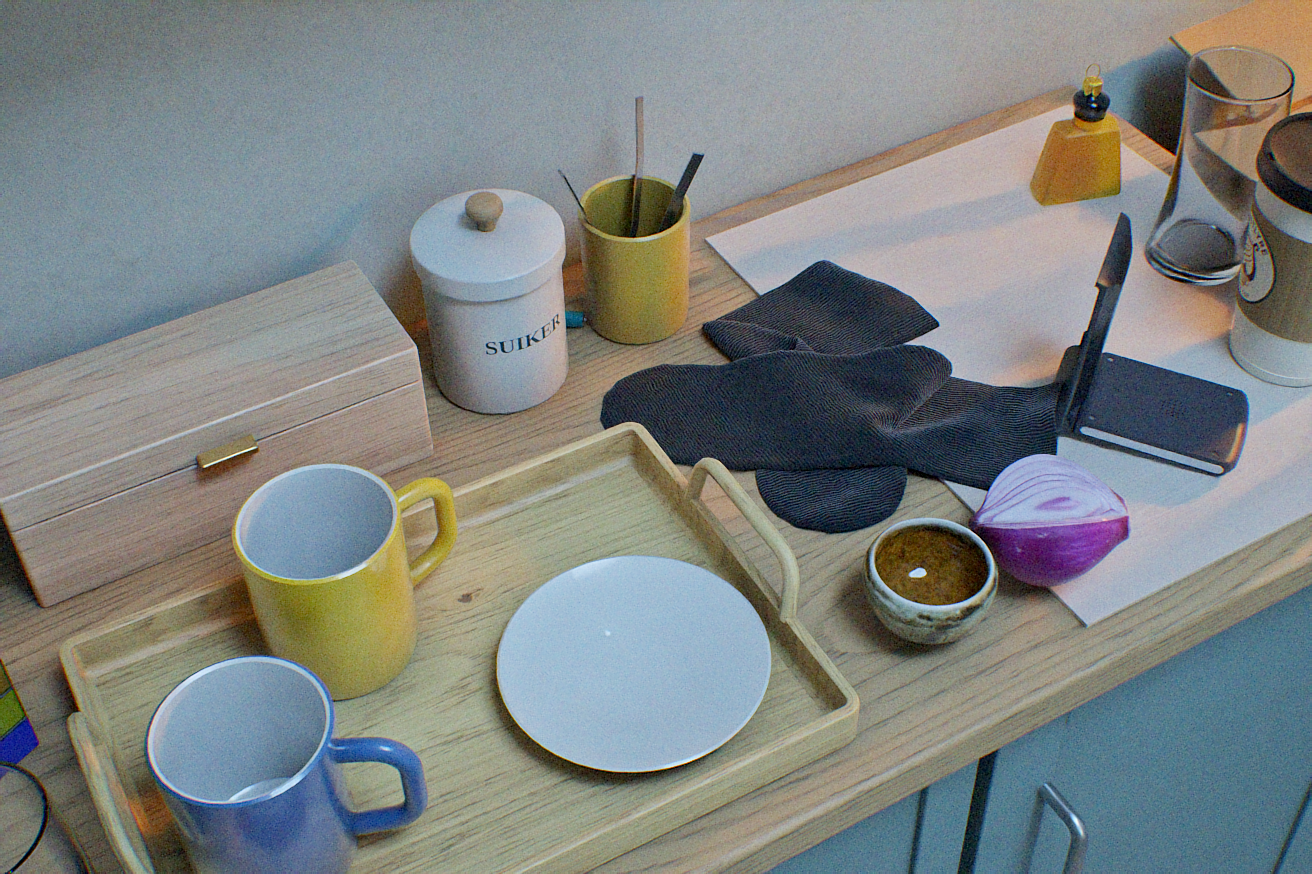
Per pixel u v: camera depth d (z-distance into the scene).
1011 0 1.199
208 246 0.983
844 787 0.831
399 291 1.076
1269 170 0.946
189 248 0.977
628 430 0.976
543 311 0.988
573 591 0.897
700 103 1.109
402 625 0.857
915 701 0.868
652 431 1.010
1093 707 0.959
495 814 0.816
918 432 0.989
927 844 0.958
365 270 1.052
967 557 0.894
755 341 1.054
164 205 0.951
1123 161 1.202
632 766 0.811
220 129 0.940
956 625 0.855
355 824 0.785
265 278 1.017
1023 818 1.005
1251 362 1.031
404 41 0.966
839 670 0.883
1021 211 1.162
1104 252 1.127
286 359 0.939
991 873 1.032
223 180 0.961
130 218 0.946
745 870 0.817
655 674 0.869
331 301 0.975
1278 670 1.081
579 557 0.935
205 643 0.896
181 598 0.887
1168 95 1.358
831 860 0.919
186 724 0.767
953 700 0.868
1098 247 1.131
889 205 1.169
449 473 0.993
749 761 0.807
